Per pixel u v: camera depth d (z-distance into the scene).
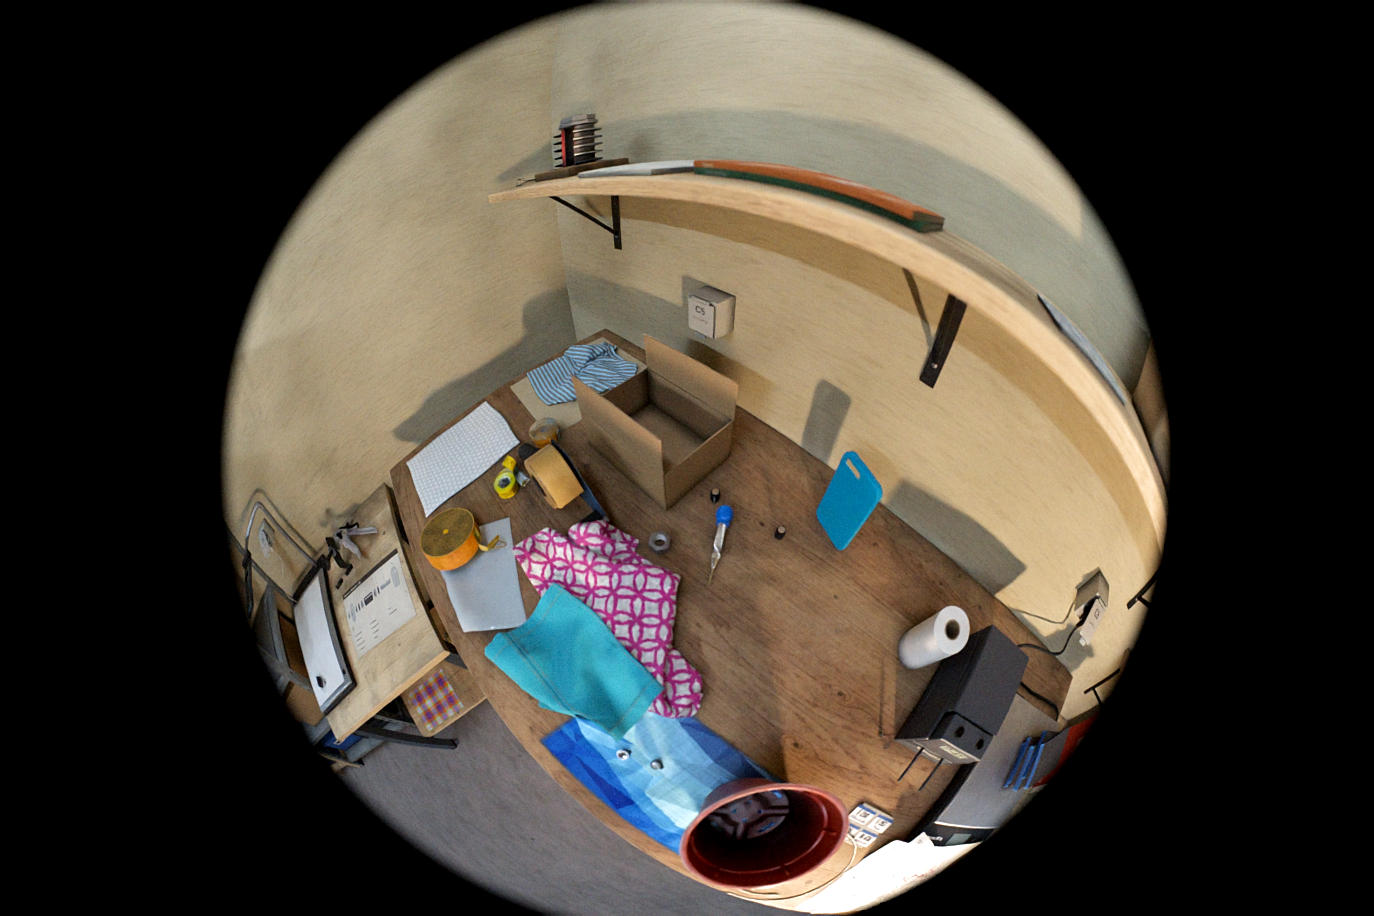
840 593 0.505
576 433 0.701
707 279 0.604
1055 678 0.297
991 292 0.125
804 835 0.208
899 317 0.397
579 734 0.365
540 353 1.055
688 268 0.616
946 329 0.276
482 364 0.909
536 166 0.614
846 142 0.267
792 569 0.533
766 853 0.200
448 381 0.844
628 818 0.279
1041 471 0.315
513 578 0.509
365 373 0.594
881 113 0.195
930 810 0.216
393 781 0.523
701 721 0.390
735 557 0.547
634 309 0.813
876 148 0.247
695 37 0.194
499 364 0.958
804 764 0.339
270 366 0.261
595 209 0.670
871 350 0.462
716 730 0.382
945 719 0.270
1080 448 0.239
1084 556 0.262
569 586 0.489
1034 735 0.205
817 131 0.278
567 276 0.938
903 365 0.435
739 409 0.746
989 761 0.221
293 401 0.392
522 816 0.690
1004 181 0.146
